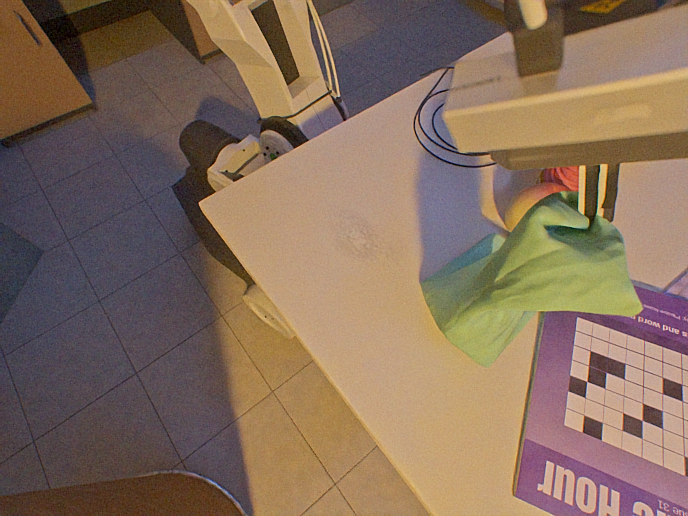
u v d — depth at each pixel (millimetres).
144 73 1796
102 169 1504
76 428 1046
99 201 1427
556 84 113
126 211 1404
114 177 1484
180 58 1853
